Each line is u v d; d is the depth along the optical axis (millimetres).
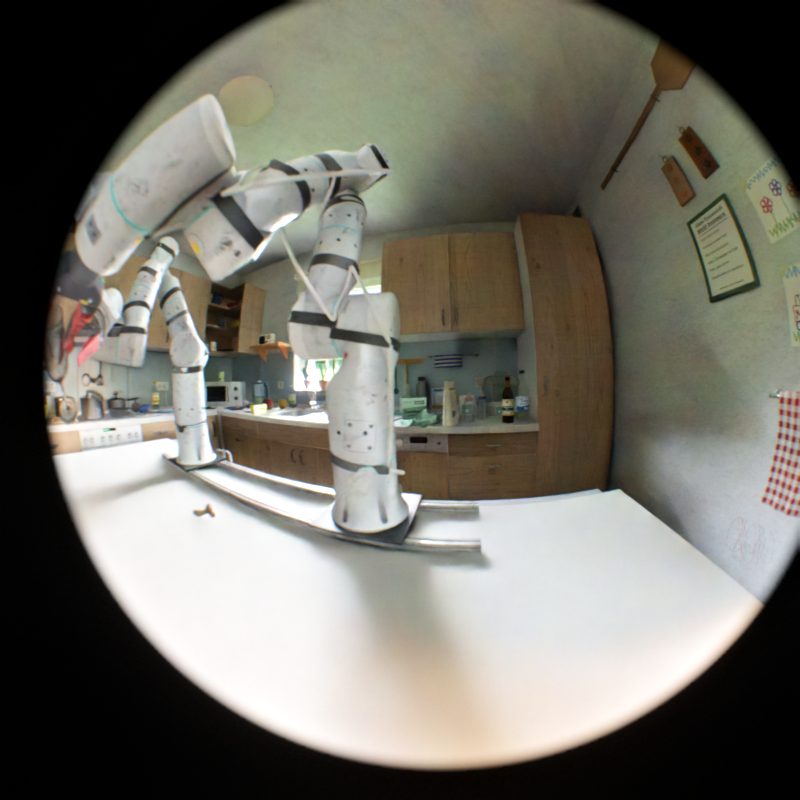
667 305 724
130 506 150
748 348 313
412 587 245
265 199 216
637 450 962
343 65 394
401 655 128
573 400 1223
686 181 372
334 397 373
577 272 1232
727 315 394
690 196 389
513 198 1528
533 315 1271
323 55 301
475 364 1869
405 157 1118
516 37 265
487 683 88
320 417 1580
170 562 119
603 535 300
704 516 404
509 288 1512
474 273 1545
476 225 1904
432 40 322
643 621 100
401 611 198
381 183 1344
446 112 778
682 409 655
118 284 547
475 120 829
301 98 514
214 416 1530
